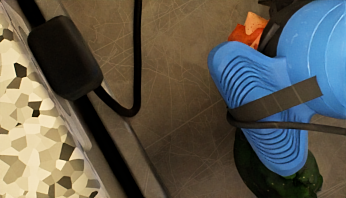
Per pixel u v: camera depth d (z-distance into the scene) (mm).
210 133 676
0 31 270
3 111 268
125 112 586
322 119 676
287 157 488
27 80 268
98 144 640
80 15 685
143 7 685
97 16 685
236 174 673
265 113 474
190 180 673
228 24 683
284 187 637
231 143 675
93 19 685
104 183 510
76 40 396
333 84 425
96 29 684
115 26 684
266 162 493
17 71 269
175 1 685
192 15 684
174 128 677
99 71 406
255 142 492
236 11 684
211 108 678
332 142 674
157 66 681
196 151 675
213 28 683
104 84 607
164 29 683
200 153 675
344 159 673
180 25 683
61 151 266
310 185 653
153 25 684
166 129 677
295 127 460
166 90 679
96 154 571
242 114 483
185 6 685
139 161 601
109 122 603
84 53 396
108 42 683
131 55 682
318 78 444
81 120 607
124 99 679
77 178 266
